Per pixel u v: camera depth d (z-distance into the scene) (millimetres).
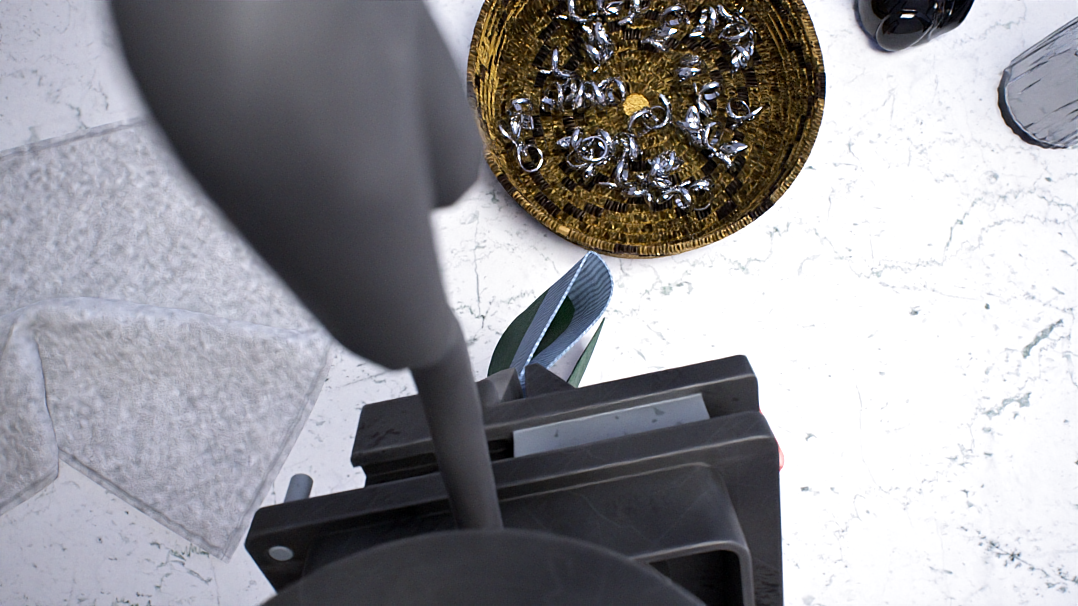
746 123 536
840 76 542
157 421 543
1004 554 501
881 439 514
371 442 153
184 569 534
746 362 149
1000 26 538
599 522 128
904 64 540
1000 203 525
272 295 548
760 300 529
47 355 545
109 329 529
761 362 524
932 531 506
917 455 511
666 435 136
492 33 520
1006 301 518
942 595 501
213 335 532
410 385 538
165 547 537
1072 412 508
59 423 548
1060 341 513
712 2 547
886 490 510
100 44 581
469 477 95
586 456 136
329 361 537
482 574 63
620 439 138
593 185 537
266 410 539
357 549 134
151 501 538
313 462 537
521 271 541
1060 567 498
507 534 66
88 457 544
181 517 535
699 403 145
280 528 138
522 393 211
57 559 541
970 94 534
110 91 576
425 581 63
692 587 156
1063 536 500
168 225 558
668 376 150
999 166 528
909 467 511
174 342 534
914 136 534
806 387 521
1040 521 502
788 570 509
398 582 64
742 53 516
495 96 544
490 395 158
